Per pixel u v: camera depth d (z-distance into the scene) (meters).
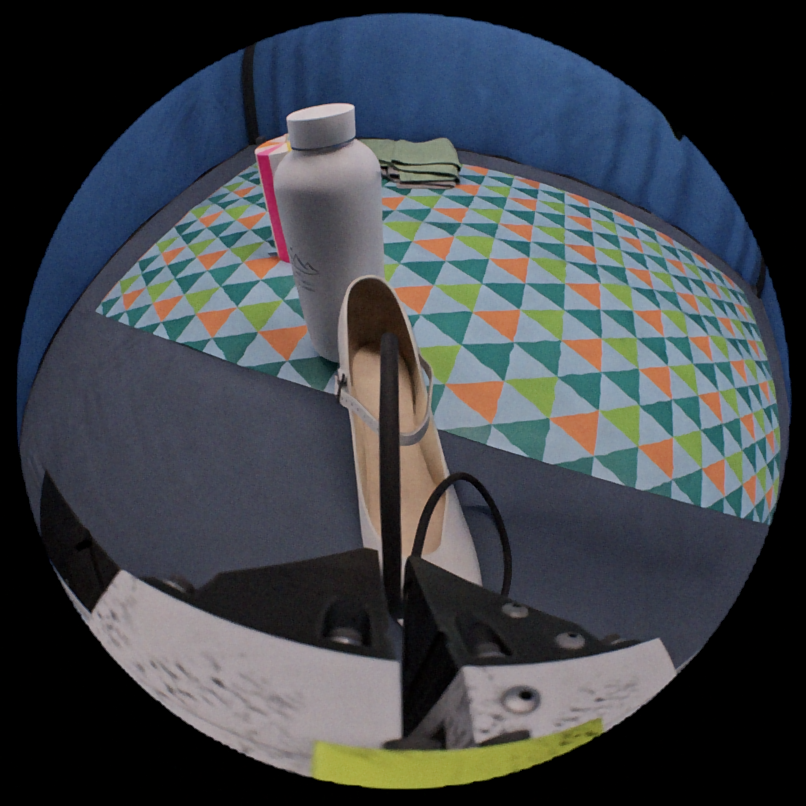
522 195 0.523
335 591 0.066
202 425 0.308
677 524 0.255
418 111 0.579
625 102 0.357
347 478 0.286
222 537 0.257
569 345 0.356
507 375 0.335
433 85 0.517
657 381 0.335
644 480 0.279
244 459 0.293
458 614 0.065
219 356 0.347
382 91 0.559
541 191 0.538
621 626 0.214
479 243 0.431
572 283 0.406
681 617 0.204
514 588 0.241
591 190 0.571
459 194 0.513
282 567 0.071
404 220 0.459
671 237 0.515
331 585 0.068
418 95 0.543
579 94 0.412
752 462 0.276
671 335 0.372
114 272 0.453
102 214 0.405
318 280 0.251
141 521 0.257
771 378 0.346
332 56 0.473
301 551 0.256
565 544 0.256
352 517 0.270
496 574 0.247
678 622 0.202
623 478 0.282
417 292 0.390
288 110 0.636
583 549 0.253
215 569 0.243
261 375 0.336
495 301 0.385
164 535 0.253
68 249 0.345
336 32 0.387
